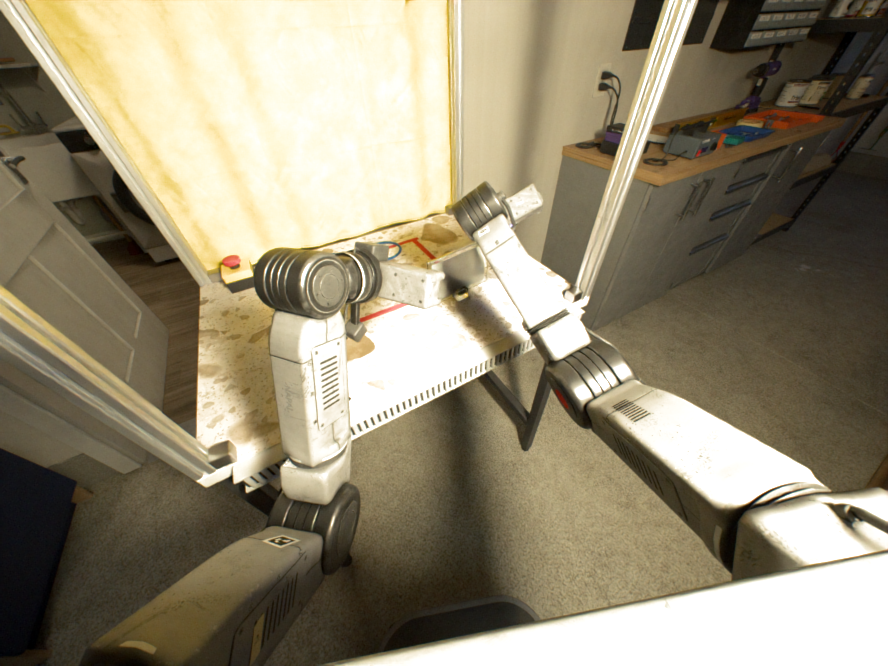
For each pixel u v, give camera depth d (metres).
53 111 2.349
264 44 0.669
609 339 1.794
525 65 1.144
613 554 1.071
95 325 1.365
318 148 0.836
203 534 1.160
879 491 0.192
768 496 0.200
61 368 0.300
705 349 1.714
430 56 0.837
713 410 1.447
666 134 1.524
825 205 2.919
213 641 0.205
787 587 0.086
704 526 0.223
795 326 1.814
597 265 0.693
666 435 0.271
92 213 2.776
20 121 2.304
